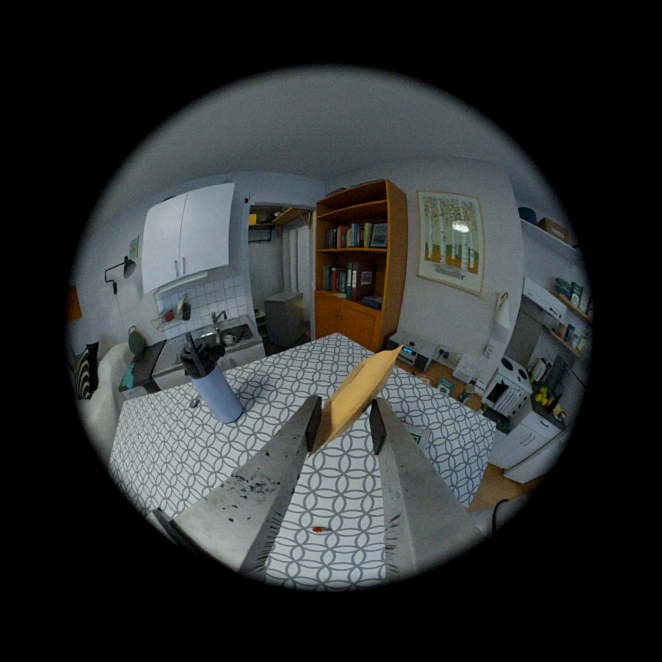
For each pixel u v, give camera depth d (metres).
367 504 0.162
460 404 0.429
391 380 0.645
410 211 0.756
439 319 0.877
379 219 0.973
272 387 0.600
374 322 1.014
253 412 0.465
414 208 0.718
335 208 1.231
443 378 0.737
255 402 0.512
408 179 0.599
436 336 0.923
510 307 0.370
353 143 0.427
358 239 1.007
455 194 0.386
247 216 0.975
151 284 0.419
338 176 1.059
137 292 0.412
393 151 0.426
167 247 0.427
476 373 0.657
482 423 0.275
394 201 0.647
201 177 0.382
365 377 0.082
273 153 0.500
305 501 0.180
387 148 0.407
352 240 1.052
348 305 1.168
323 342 0.957
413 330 1.079
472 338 0.677
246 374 0.654
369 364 0.088
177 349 0.734
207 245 0.662
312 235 1.749
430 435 0.348
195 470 0.138
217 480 0.155
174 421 0.270
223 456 0.256
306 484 0.239
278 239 2.484
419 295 0.964
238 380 0.608
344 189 0.860
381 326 0.995
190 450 0.203
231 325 1.148
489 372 0.554
